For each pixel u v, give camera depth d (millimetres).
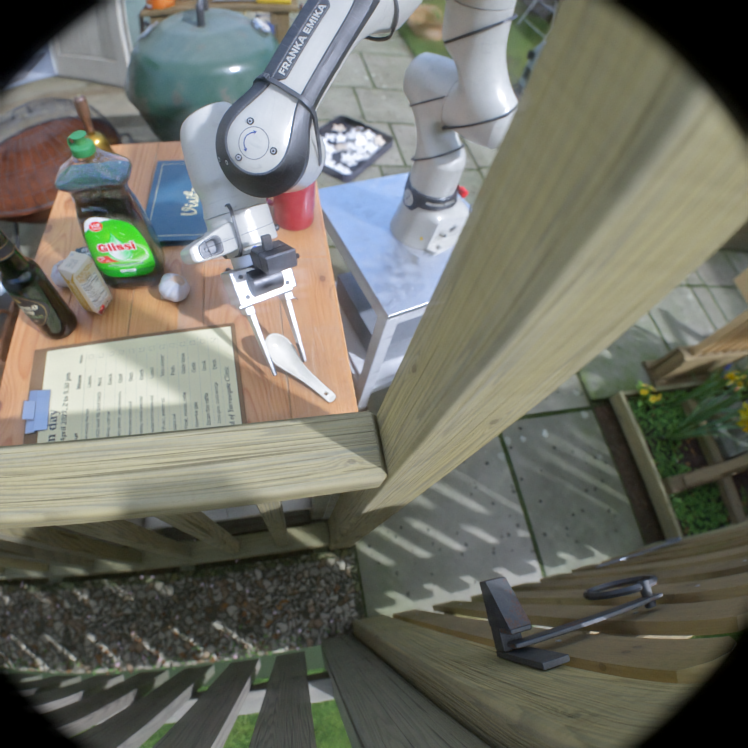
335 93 2421
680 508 1346
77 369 588
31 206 1389
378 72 2651
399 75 2671
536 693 285
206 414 586
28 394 562
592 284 150
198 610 1063
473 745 285
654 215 119
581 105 117
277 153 382
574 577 1021
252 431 402
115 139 1411
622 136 104
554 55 124
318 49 355
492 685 331
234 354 639
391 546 1218
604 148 112
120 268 634
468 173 2185
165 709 577
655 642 317
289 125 376
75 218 734
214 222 497
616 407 1557
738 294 2103
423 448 322
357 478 395
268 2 1184
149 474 368
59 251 692
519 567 1237
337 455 403
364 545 1209
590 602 645
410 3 388
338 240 985
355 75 2582
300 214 755
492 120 659
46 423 542
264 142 375
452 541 1249
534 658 357
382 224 1005
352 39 358
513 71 3030
